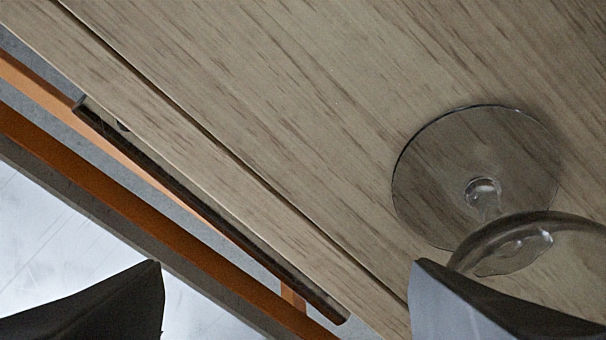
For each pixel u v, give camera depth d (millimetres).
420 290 148
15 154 322
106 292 120
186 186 361
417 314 152
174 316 359
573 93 273
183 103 265
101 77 260
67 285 347
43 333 93
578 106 275
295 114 269
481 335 108
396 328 320
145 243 346
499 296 116
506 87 270
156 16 250
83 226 333
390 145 278
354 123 273
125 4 247
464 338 117
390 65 263
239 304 368
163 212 1335
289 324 393
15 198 324
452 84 268
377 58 262
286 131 272
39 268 341
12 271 341
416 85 267
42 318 102
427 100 270
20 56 1187
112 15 249
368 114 271
